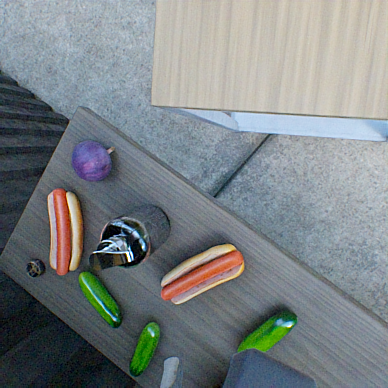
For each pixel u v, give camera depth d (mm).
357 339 419
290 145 1306
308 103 377
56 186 495
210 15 389
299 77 375
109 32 1420
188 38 399
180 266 435
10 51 1551
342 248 1315
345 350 425
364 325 414
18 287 539
